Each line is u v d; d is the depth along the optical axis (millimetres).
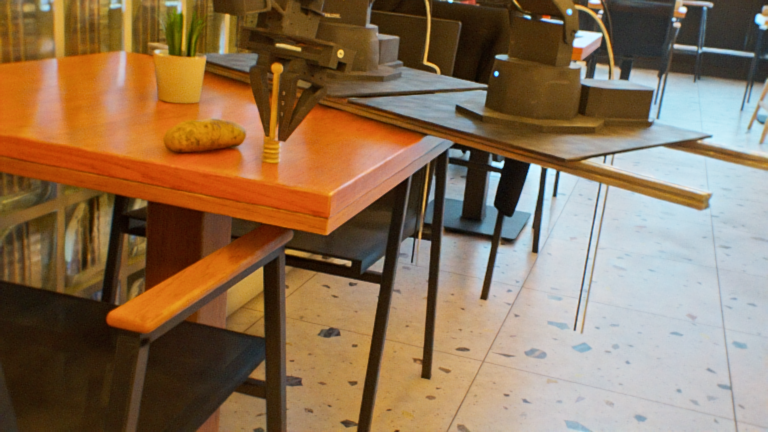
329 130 1207
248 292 2498
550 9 1238
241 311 2441
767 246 3604
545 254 3202
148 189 964
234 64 1514
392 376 2165
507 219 3510
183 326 1246
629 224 3703
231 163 980
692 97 7841
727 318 2789
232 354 1185
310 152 1071
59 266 1668
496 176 4274
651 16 6313
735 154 1266
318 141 1134
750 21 9394
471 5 2469
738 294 3014
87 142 1000
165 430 1018
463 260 3043
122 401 807
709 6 8840
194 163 963
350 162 1044
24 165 1001
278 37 1007
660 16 6298
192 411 1056
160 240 1324
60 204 1636
